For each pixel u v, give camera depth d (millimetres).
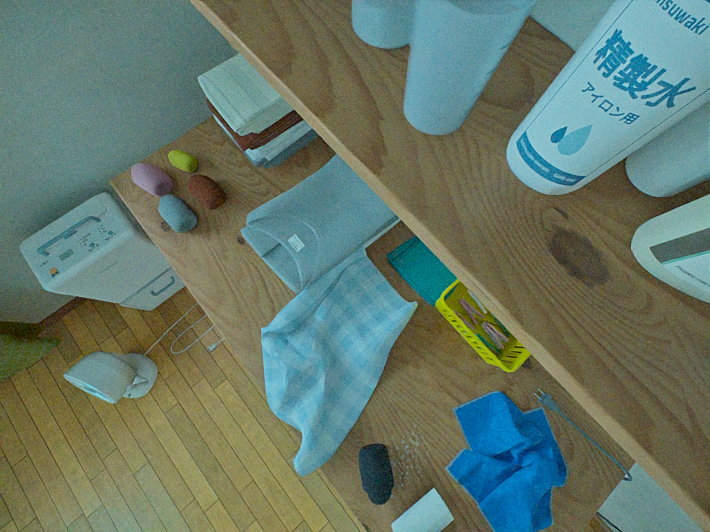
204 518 1211
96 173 1011
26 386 1328
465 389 606
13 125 775
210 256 669
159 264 1165
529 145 206
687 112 147
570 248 220
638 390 195
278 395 567
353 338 609
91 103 852
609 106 154
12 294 1146
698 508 179
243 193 711
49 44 708
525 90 257
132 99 915
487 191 231
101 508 1214
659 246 197
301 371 567
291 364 565
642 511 828
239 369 1362
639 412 191
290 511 1223
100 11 724
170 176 720
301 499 1234
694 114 191
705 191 234
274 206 606
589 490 563
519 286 211
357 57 263
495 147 241
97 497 1224
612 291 212
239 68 606
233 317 635
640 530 937
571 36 267
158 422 1299
